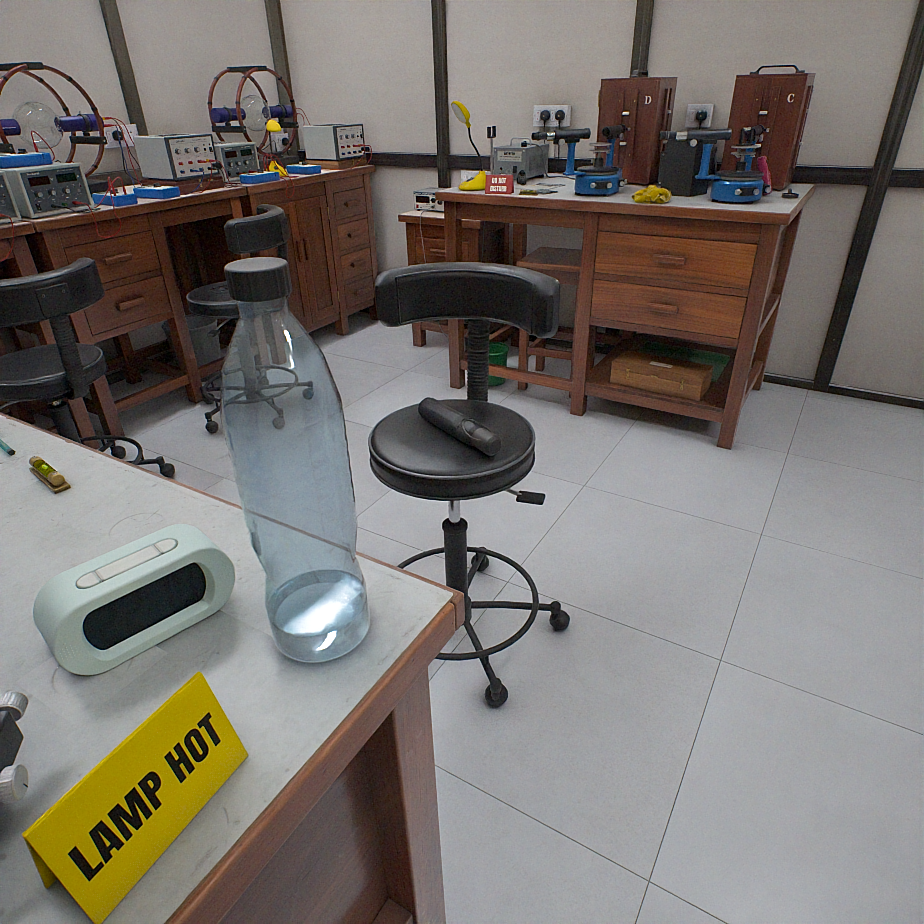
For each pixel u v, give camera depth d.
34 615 0.466
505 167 2.843
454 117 3.293
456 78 3.198
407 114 3.418
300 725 0.432
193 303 2.546
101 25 2.797
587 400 2.933
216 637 0.504
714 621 1.718
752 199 2.199
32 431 0.821
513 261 3.328
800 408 2.815
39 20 2.597
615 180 2.408
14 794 0.348
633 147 2.604
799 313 2.882
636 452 2.511
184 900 0.340
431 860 0.710
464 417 1.321
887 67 2.364
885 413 2.756
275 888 0.523
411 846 0.649
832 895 1.136
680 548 1.989
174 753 0.369
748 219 2.099
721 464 2.419
